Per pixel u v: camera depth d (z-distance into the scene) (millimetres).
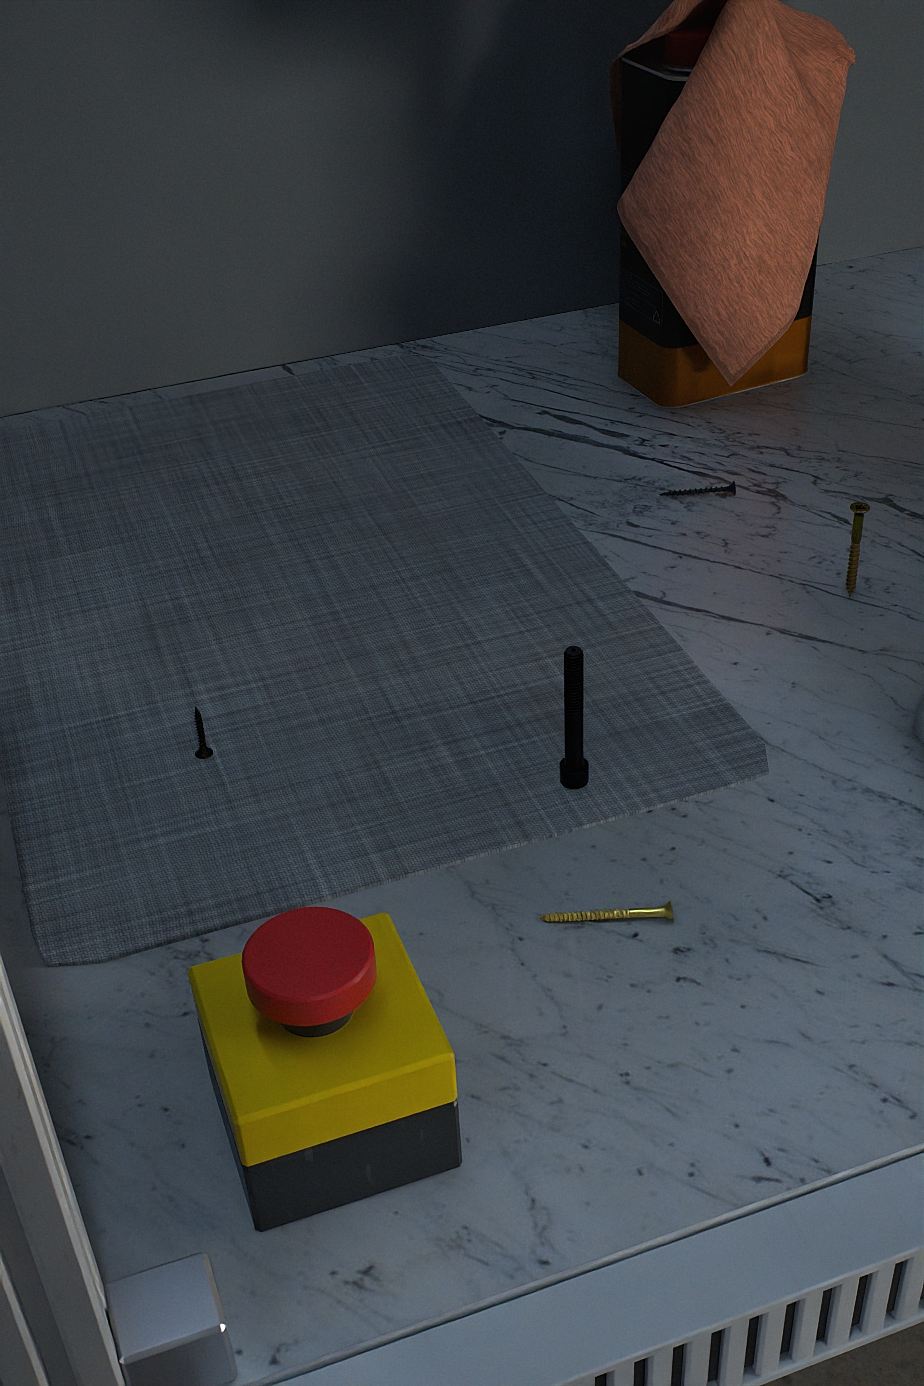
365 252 990
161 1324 426
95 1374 414
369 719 690
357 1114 464
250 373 1003
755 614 749
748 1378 479
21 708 708
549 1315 456
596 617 749
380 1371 444
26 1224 373
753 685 702
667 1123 507
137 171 914
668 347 912
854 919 579
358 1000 462
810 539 804
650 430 912
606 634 737
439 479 870
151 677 724
